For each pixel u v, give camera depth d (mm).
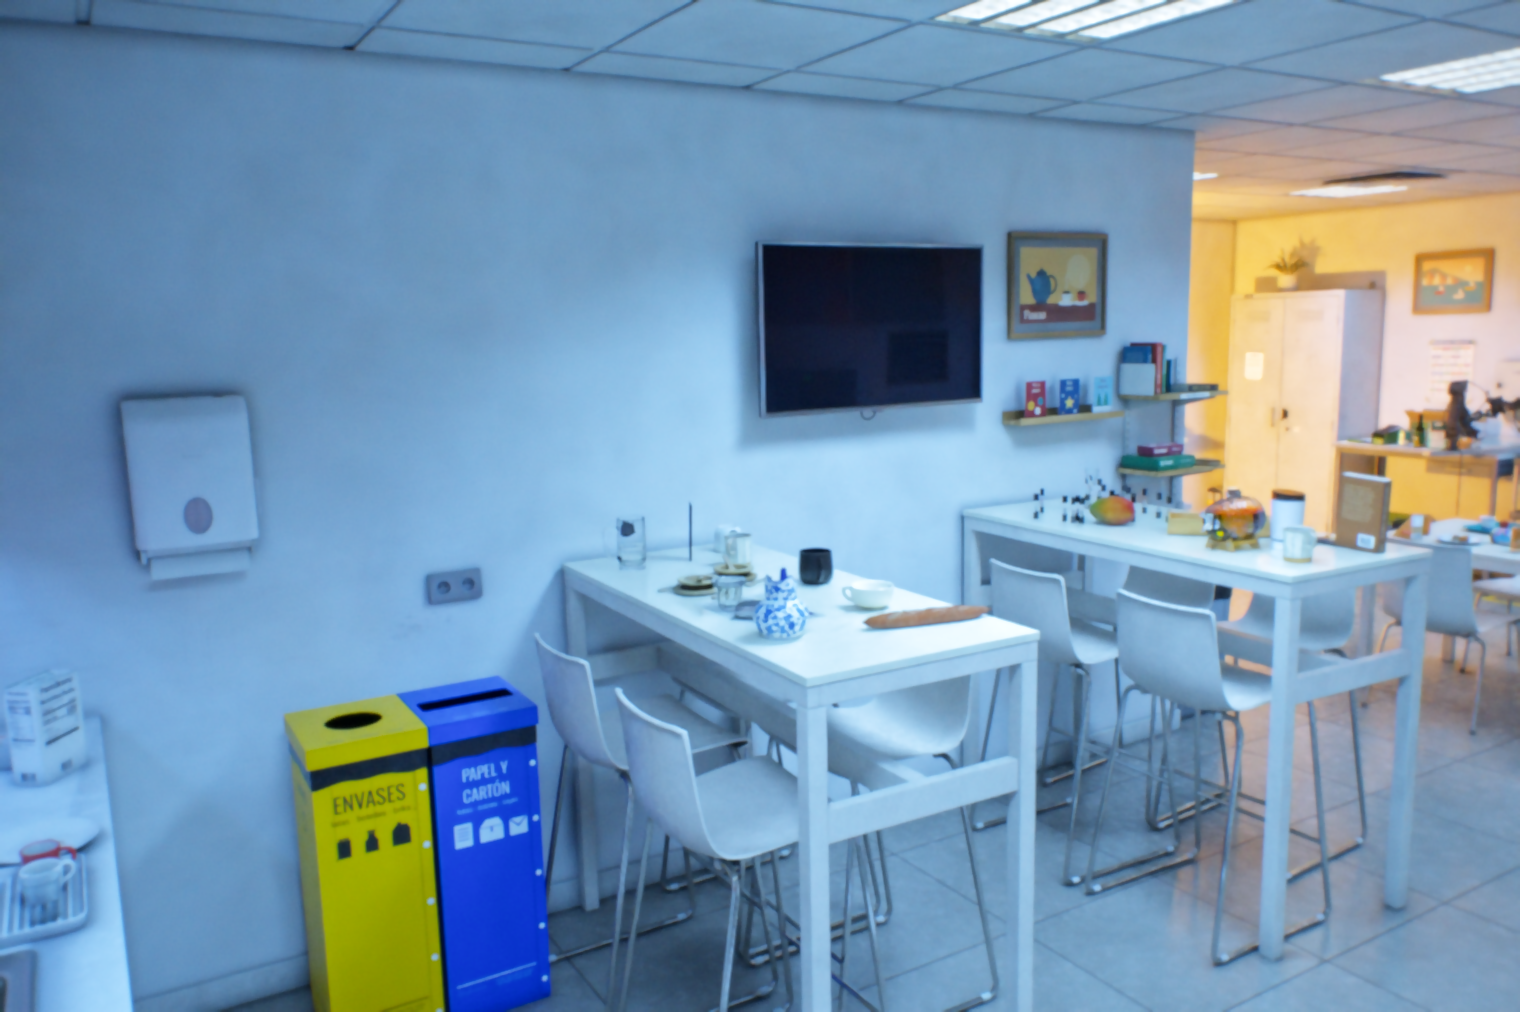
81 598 2857
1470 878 3694
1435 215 7869
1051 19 2896
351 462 3149
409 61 3099
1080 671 3705
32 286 2726
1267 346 8513
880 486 4089
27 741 2425
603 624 3599
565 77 3323
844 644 2525
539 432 3414
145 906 3019
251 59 2904
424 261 3183
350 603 3194
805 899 2392
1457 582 4925
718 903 3654
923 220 4042
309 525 3113
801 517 3932
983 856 3930
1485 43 3250
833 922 3484
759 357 3656
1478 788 4384
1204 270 9075
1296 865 3810
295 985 3231
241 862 3130
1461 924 3420
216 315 2934
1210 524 3387
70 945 1795
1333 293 8033
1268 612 4120
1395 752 3469
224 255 2927
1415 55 3381
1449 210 7787
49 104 2699
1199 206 7932
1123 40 3104
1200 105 4105
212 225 2905
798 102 3727
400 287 3159
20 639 2801
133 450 2774
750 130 3651
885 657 2420
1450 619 4979
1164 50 3234
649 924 3536
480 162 3228
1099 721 4831
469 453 3314
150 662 2954
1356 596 7373
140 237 2827
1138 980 3174
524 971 3118
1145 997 3094
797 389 3733
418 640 3305
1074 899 3624
